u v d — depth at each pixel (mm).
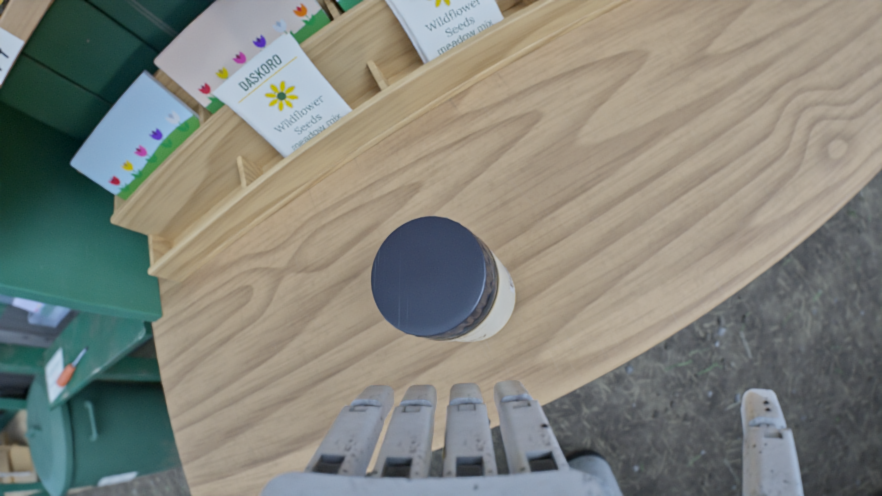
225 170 382
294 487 79
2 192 272
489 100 332
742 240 224
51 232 320
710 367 813
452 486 78
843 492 522
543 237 284
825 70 212
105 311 359
